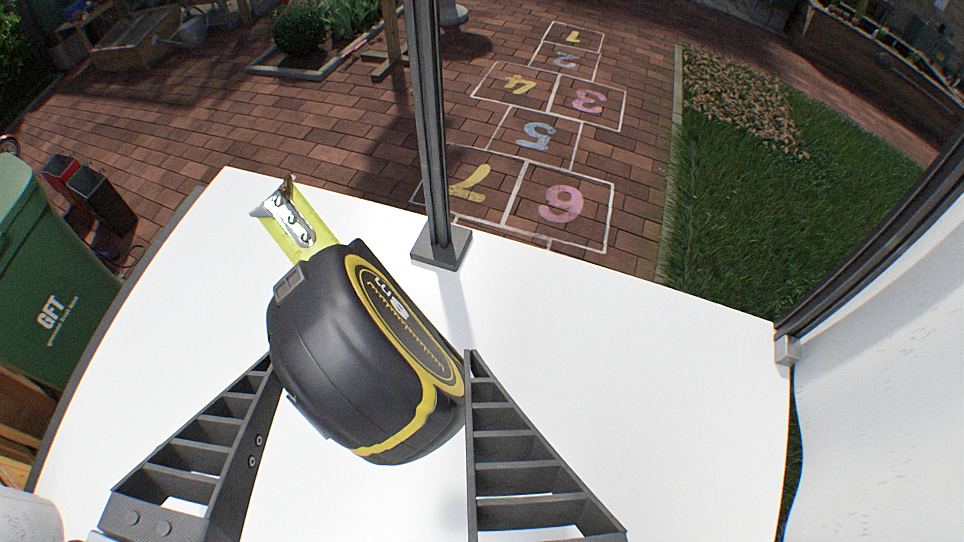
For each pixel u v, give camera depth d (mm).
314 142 1937
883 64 2336
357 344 113
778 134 1983
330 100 2127
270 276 493
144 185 1833
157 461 91
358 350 113
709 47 2664
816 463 336
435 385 126
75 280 778
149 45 2502
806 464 353
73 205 1766
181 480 87
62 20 2648
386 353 115
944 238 211
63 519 299
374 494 365
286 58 2395
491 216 1675
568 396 419
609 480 371
